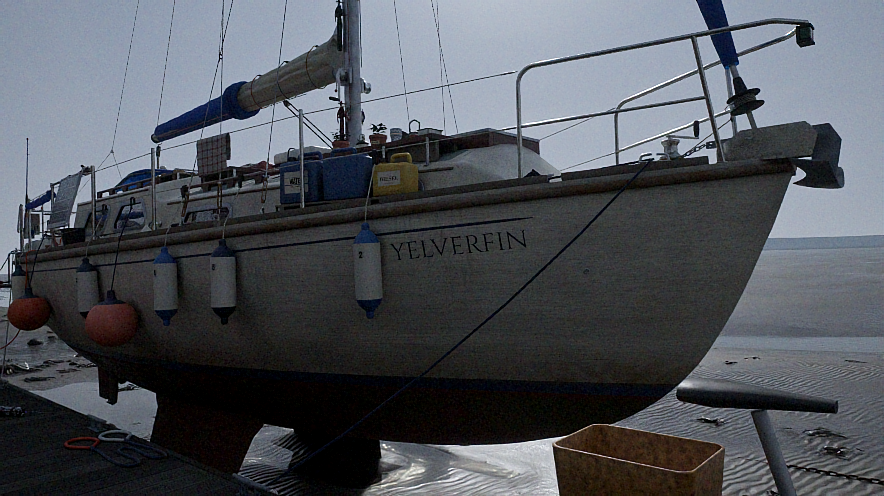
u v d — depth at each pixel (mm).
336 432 4545
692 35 2876
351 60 4853
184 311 4128
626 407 3319
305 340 3746
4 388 5252
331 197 3576
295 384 4026
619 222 2991
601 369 3240
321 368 3828
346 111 4817
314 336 3705
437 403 3707
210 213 4628
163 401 5722
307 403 4154
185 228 4003
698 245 2936
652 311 3060
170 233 4097
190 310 4091
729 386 1133
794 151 2736
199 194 4853
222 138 3942
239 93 5882
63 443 3547
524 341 3289
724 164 2866
